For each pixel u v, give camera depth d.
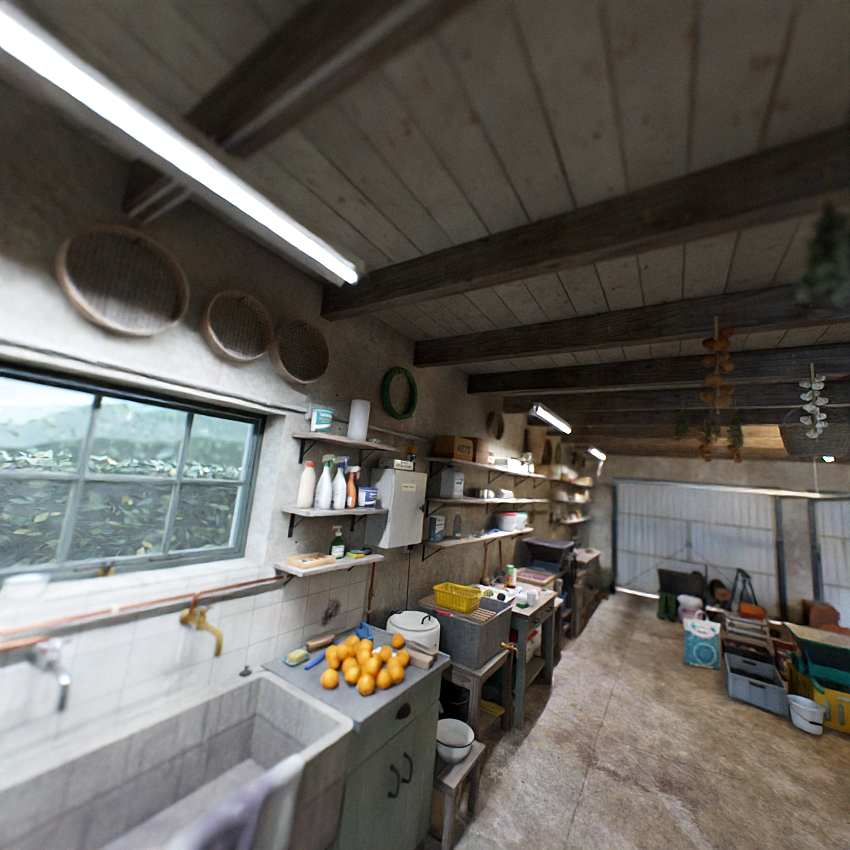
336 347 2.108
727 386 1.686
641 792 2.307
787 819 2.226
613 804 2.197
